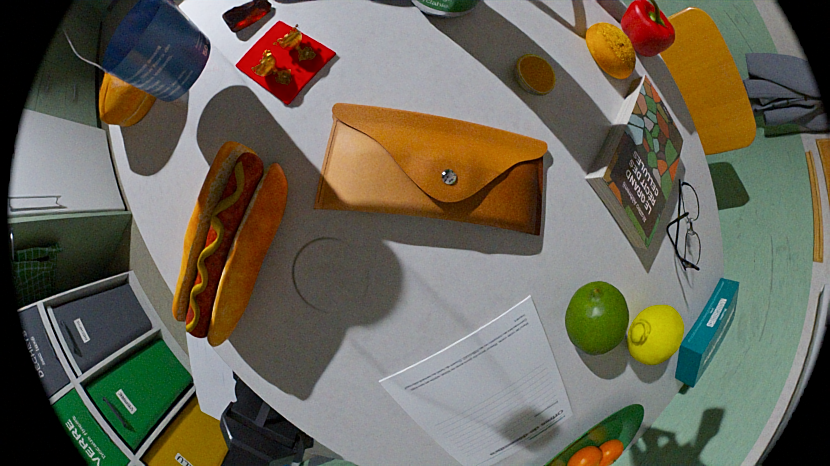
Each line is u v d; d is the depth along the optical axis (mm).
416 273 198
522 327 213
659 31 165
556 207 214
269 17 164
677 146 218
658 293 252
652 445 265
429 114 188
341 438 196
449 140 187
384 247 194
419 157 170
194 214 128
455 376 206
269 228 151
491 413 216
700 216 268
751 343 201
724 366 246
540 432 231
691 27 263
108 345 384
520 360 216
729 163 602
